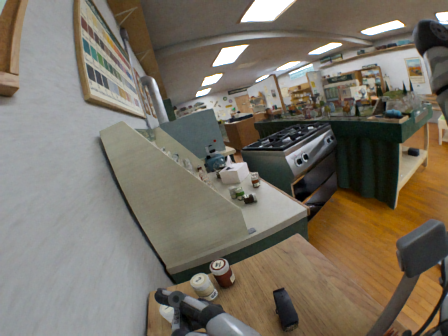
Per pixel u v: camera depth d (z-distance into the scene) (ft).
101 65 1.543
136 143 1.343
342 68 16.785
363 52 12.496
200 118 4.853
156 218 1.529
